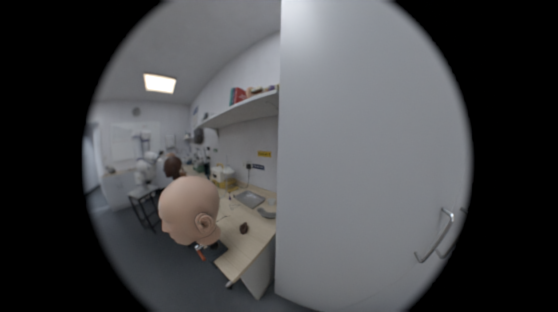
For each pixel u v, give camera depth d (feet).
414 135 0.216
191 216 0.568
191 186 0.642
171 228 0.453
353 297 0.375
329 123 0.463
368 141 0.373
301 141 0.559
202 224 0.655
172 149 6.023
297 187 0.614
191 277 1.202
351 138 0.418
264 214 1.876
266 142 2.563
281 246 0.783
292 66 0.492
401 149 0.274
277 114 2.223
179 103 5.657
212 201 0.778
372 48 0.210
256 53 2.268
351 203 0.451
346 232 0.471
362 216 0.417
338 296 0.485
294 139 0.579
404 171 0.272
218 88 3.570
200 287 1.040
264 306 0.985
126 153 2.311
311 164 0.549
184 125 6.701
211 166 4.623
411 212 0.233
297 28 0.382
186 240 0.535
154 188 2.520
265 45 2.047
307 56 0.427
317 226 0.574
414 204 0.225
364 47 0.235
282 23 0.414
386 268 0.264
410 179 0.250
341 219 0.487
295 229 0.669
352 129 0.407
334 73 0.384
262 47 2.114
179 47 1.269
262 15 1.092
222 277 1.604
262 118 2.519
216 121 2.586
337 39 0.296
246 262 0.859
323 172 0.519
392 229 0.300
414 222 0.208
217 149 3.987
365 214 0.407
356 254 0.427
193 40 1.303
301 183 0.597
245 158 3.067
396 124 0.272
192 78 3.402
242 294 1.240
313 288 0.668
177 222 0.476
